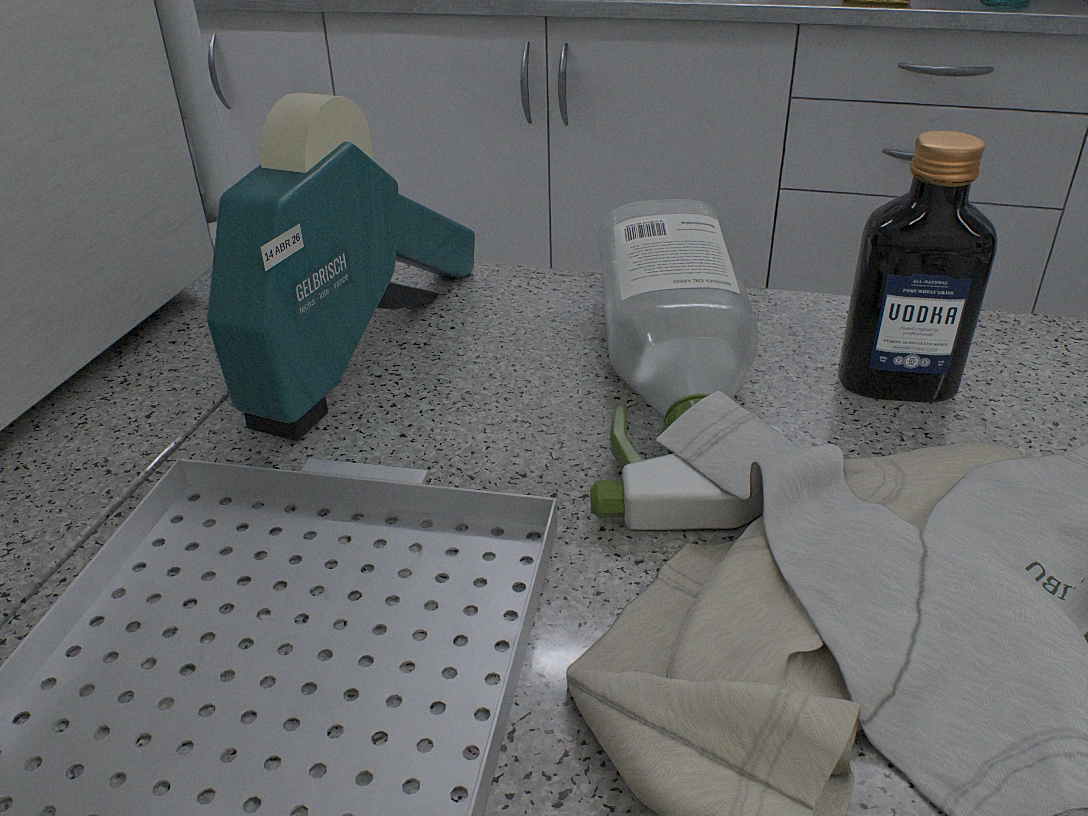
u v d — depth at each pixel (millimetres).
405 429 471
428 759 303
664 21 1561
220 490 429
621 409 437
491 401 492
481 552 389
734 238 1747
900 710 302
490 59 1676
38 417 489
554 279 618
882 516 342
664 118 1654
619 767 285
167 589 374
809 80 1553
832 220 1677
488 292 604
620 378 508
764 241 1734
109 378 522
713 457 396
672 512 389
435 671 335
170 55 553
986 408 475
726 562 342
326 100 436
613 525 404
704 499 384
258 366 433
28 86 439
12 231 441
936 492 393
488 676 335
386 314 581
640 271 497
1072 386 490
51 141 458
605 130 1695
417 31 1682
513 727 316
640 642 343
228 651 345
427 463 446
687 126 1651
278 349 429
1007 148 1529
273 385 437
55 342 478
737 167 1669
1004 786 277
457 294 602
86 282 495
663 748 275
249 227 416
